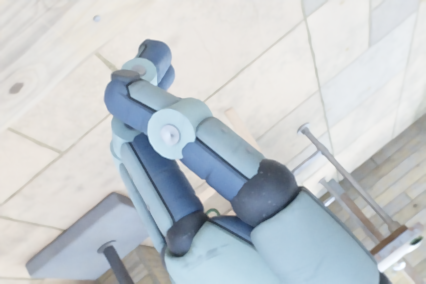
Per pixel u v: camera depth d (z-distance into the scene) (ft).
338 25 5.653
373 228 11.165
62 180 4.653
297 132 7.648
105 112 4.229
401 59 8.030
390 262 4.540
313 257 0.344
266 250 0.357
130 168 0.420
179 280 0.393
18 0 1.270
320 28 5.440
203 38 4.256
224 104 5.454
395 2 6.117
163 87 0.555
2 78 1.440
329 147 9.568
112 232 5.800
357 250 0.359
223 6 4.079
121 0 1.485
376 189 12.361
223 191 0.374
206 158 0.369
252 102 5.852
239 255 0.364
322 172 10.831
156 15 3.669
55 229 5.356
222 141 0.369
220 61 4.716
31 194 4.517
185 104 0.385
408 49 7.849
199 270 0.370
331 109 7.852
